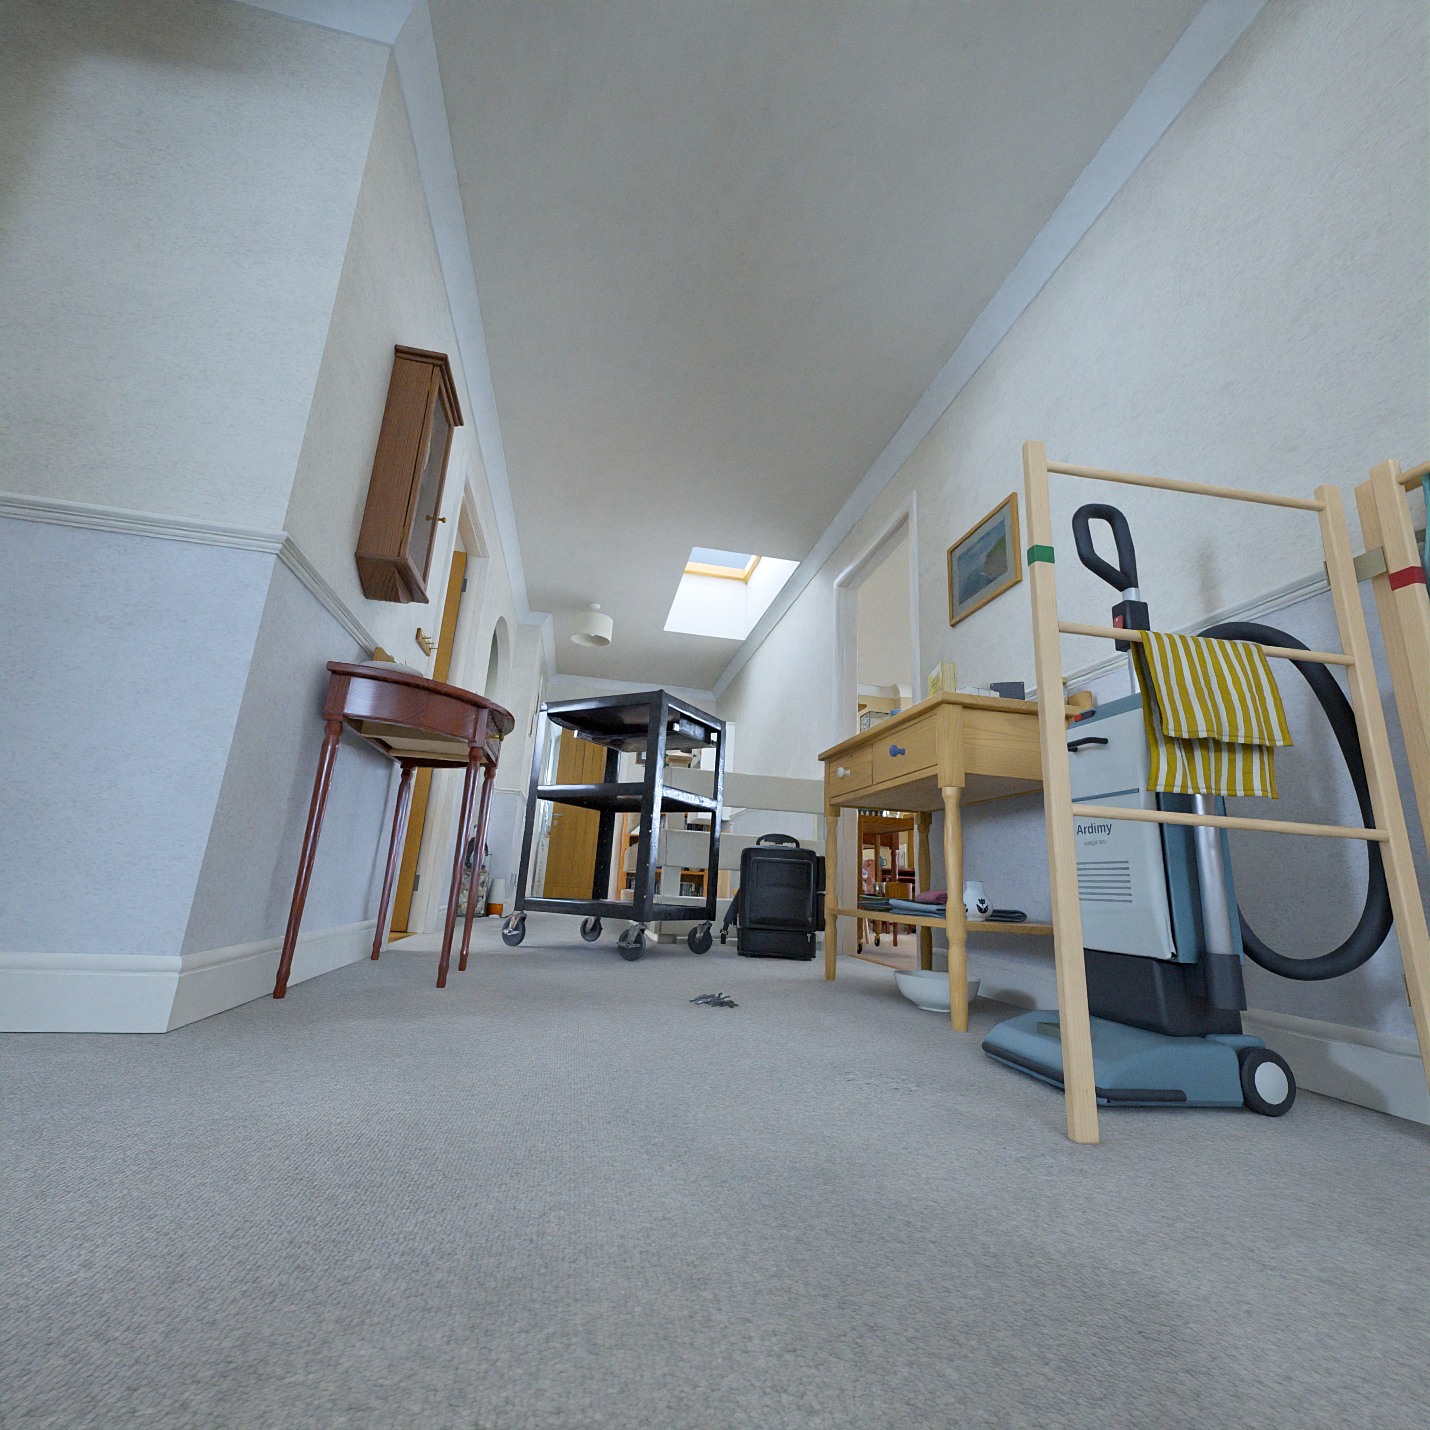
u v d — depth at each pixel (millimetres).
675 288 2455
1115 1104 1008
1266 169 1516
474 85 1874
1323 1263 606
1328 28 1418
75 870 1193
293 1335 432
